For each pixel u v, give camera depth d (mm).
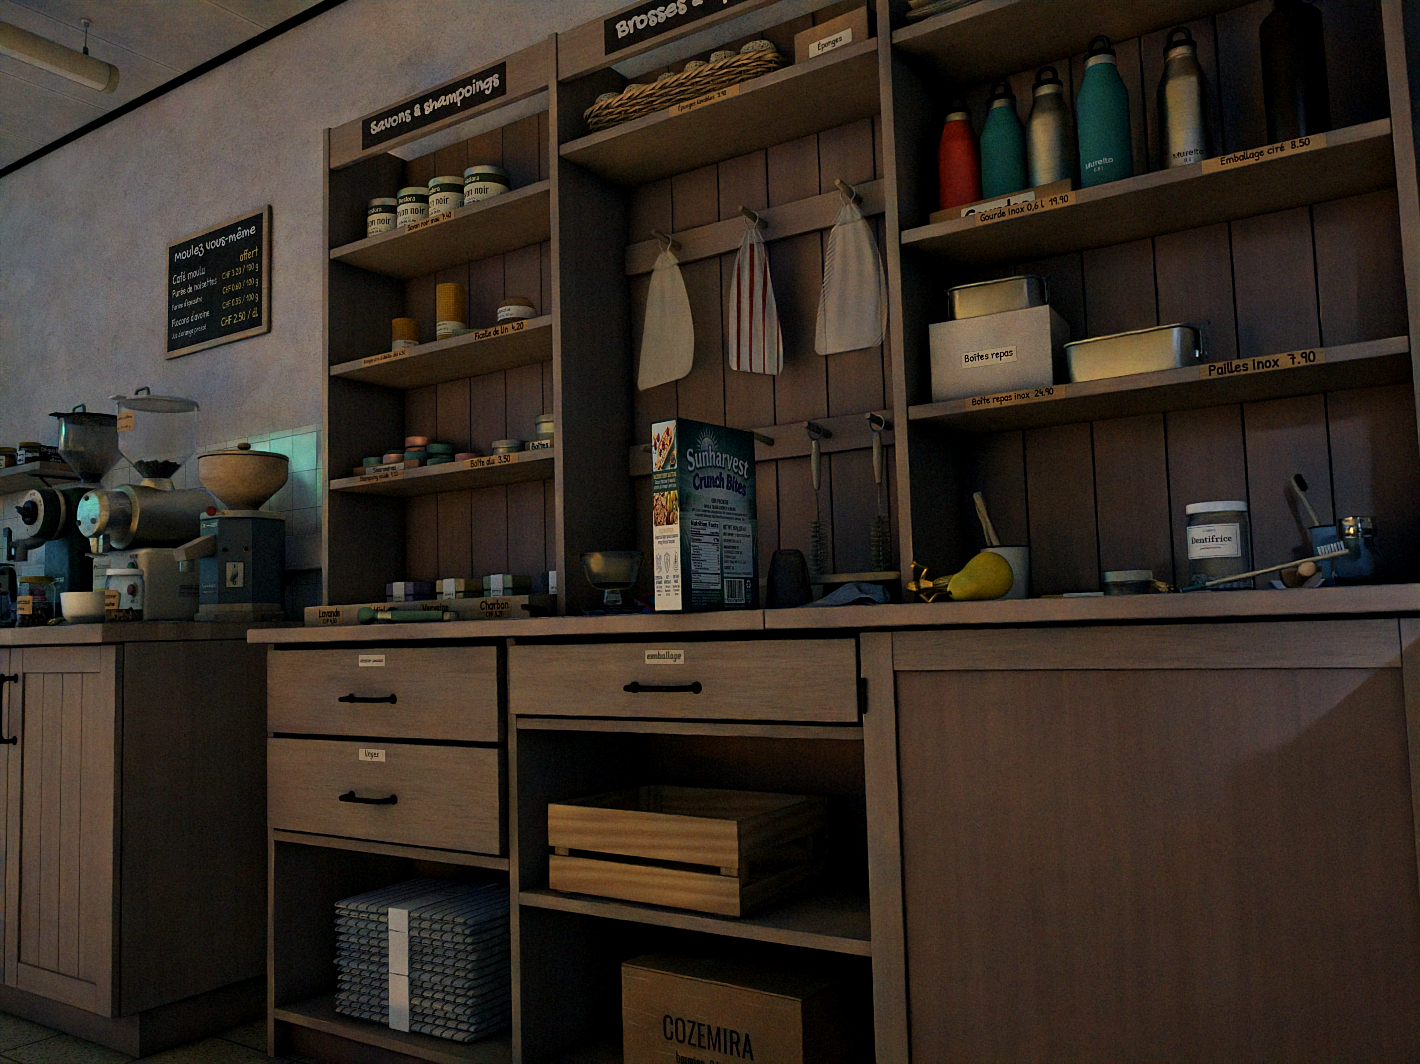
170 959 2351
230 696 2510
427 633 2036
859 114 2033
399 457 2486
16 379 3863
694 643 1745
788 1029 1675
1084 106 1648
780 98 1963
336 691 2210
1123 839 1384
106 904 2271
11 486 3662
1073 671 1429
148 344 3408
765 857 2011
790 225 2108
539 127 2504
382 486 2473
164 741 2374
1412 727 1217
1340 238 1614
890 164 1775
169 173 3395
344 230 2588
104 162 3612
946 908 1505
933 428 1826
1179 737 1355
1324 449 1612
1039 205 1641
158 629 2380
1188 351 1553
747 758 2122
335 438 2528
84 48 3015
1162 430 1737
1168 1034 1344
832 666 1611
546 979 1988
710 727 1744
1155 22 1743
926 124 1895
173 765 2387
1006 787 1469
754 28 2239
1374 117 1598
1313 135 1444
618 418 2276
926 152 1886
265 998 2552
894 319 1757
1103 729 1405
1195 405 1683
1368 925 1236
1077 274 1823
